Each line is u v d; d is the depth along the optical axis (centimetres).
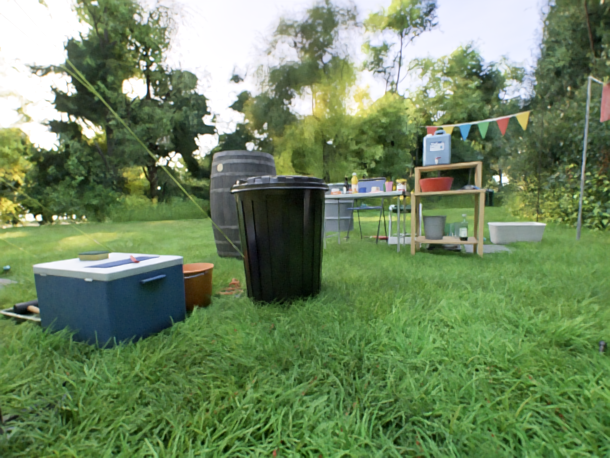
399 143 2934.9
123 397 69.8
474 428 55.1
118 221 1559.3
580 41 806.7
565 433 54.5
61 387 73.4
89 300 99.3
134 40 1782.0
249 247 131.0
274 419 57.3
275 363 82.1
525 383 69.9
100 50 1671.2
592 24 801.5
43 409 65.7
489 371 72.5
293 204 123.3
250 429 55.5
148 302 108.4
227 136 2548.5
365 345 90.4
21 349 95.9
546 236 356.3
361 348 87.4
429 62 3172.3
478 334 88.8
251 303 134.4
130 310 101.8
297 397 65.1
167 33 1991.7
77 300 102.3
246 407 63.0
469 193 240.8
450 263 207.3
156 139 2050.1
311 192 127.6
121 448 54.3
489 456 51.2
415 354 85.6
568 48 882.9
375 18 2860.1
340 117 2349.1
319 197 133.0
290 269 127.5
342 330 101.8
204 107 2274.5
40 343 97.7
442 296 127.4
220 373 74.8
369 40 3013.4
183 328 105.9
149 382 75.2
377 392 63.4
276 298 129.7
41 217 1653.7
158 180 2122.5
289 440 53.0
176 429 59.4
